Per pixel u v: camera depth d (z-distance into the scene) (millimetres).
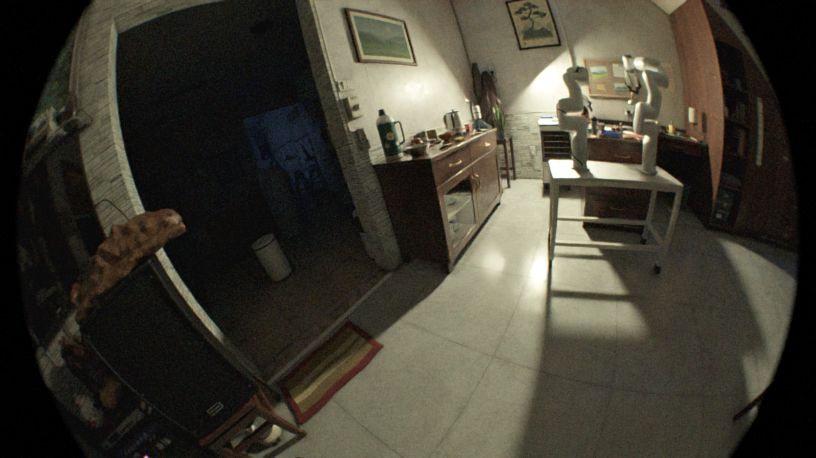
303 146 5816
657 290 757
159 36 640
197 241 3152
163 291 347
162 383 286
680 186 573
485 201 1860
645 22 658
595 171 957
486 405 711
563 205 1911
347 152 1314
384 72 1368
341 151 1345
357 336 1210
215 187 3711
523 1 1442
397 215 1550
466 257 1642
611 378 563
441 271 1576
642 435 271
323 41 962
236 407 477
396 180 1384
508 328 1018
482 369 868
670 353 451
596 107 1707
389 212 1586
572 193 2077
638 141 921
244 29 1586
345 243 2363
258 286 1992
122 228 273
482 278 1401
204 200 3546
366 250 1951
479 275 1433
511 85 2217
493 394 745
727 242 521
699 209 906
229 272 2507
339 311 1443
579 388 608
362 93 1266
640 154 950
